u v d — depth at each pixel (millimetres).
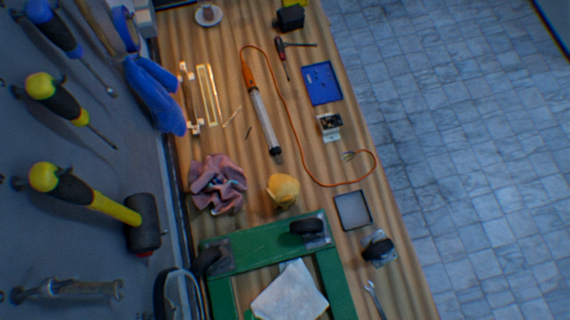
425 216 2083
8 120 410
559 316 1893
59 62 569
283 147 1270
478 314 1901
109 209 522
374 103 2340
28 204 408
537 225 2056
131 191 741
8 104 417
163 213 930
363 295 1099
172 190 1118
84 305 468
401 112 2315
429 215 2085
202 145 1277
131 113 874
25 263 379
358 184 1220
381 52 2475
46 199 444
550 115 2293
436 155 2211
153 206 658
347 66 2440
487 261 1993
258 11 1479
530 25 2535
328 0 2637
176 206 1100
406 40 2506
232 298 1068
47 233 429
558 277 1959
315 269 1127
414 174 2171
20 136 424
